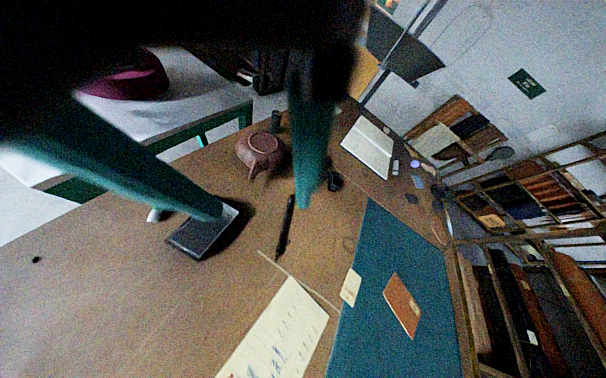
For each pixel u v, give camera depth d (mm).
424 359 246
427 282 340
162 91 308
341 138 511
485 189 2211
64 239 147
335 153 449
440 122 1920
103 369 120
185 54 408
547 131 1727
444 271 386
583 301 761
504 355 1100
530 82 1562
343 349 206
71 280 137
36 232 140
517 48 1470
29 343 109
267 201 275
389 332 245
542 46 1380
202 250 184
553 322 1019
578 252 2364
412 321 271
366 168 481
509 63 1562
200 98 349
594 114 1458
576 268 862
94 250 154
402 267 331
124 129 241
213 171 259
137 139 243
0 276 117
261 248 230
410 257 359
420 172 663
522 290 1118
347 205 358
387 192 463
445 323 303
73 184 198
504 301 1011
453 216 2394
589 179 1777
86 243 154
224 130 1297
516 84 1625
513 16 1361
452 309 331
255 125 363
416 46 273
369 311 249
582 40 1240
